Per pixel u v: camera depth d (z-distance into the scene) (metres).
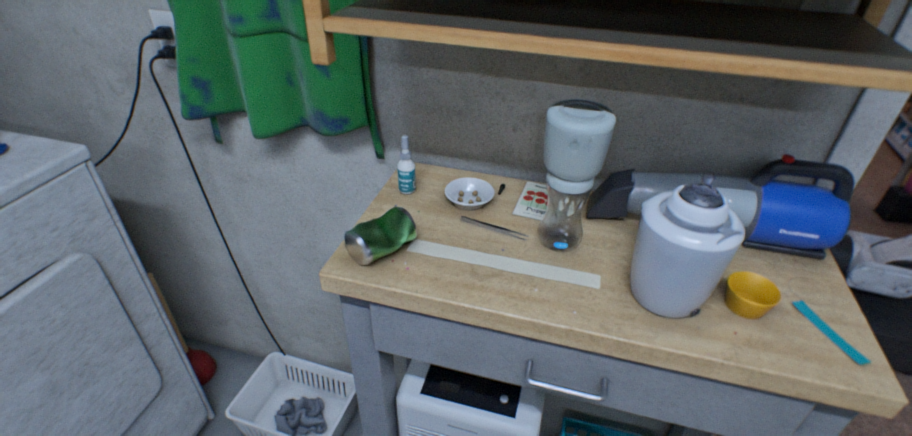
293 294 1.400
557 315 0.675
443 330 0.749
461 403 0.986
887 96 0.716
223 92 1.012
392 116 0.978
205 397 1.391
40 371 0.889
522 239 0.808
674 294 0.635
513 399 0.995
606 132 0.647
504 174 0.983
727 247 0.582
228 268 1.415
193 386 1.326
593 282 0.728
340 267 0.746
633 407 0.731
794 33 0.599
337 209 1.164
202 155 1.184
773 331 0.658
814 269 0.760
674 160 0.871
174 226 1.372
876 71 0.490
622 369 0.691
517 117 0.906
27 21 1.096
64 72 1.153
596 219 0.857
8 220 0.811
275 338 1.558
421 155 1.012
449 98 0.922
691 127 0.830
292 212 1.211
